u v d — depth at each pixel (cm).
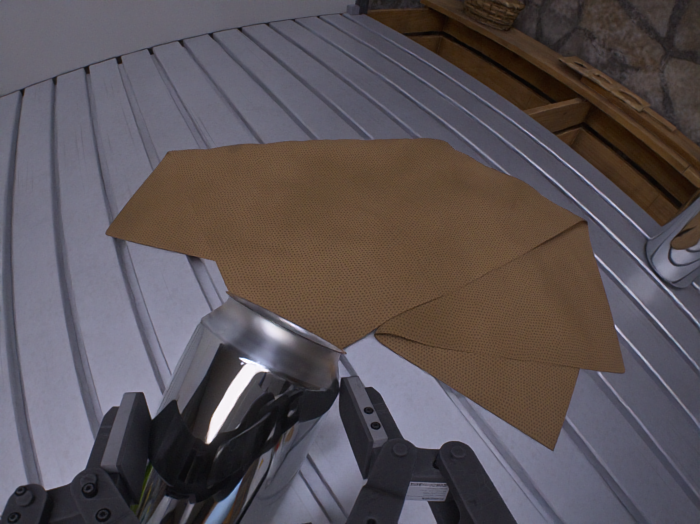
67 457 17.0
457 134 41.1
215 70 44.7
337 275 26.9
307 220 29.8
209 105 39.2
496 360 24.2
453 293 26.9
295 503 17.8
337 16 62.1
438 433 21.0
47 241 25.8
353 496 18.4
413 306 25.0
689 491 19.2
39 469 16.3
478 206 32.0
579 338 25.5
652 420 22.2
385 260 27.5
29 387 18.9
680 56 69.5
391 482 9.6
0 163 30.8
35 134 34.1
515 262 29.2
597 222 35.1
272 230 28.8
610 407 22.7
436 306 26.1
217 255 26.8
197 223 28.5
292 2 56.7
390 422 12.6
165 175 31.5
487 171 35.1
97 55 44.5
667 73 74.3
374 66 49.2
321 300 25.6
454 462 10.4
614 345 25.8
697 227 25.8
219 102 39.7
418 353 24.0
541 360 24.4
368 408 12.6
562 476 19.7
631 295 29.6
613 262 31.5
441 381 24.3
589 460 21.2
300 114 39.4
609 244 33.0
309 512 17.6
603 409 22.6
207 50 48.6
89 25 40.7
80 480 7.9
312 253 27.8
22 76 39.3
